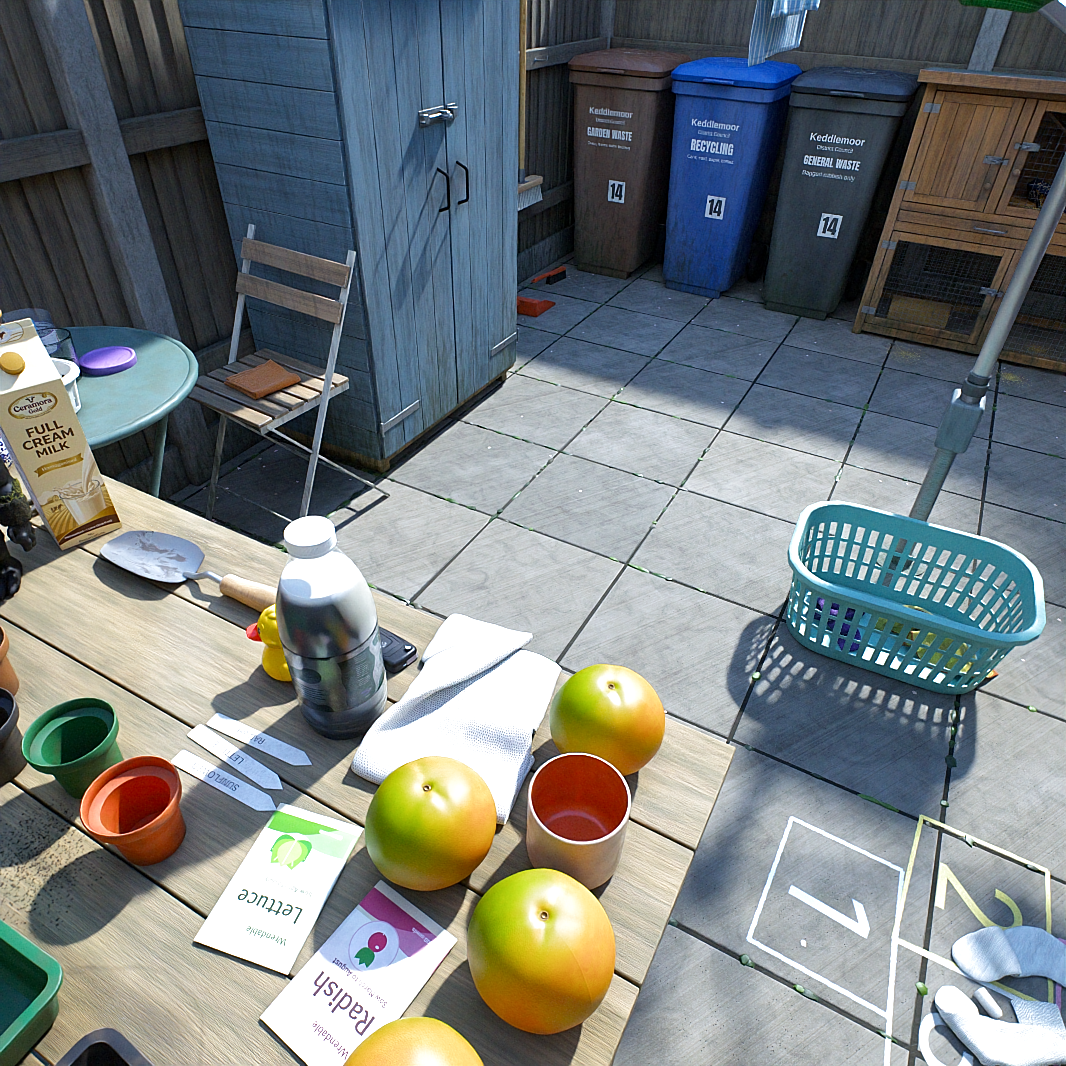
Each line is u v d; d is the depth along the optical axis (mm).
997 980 1333
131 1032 512
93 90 1788
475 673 748
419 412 2562
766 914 1414
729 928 1392
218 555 908
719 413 2936
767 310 3791
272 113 1928
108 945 556
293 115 1900
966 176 3045
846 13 3447
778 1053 1237
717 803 1595
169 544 901
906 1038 1258
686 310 3766
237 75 1917
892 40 3426
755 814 1577
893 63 3433
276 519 2338
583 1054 508
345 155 1908
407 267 2251
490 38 2251
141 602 841
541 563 2201
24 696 734
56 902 579
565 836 631
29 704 727
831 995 1307
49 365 812
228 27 1852
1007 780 1658
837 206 3362
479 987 491
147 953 552
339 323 1973
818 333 3578
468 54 2184
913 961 1354
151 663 771
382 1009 522
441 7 2022
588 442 2745
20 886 588
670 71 3472
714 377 3182
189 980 538
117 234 1954
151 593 853
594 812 645
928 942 1383
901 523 1984
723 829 1548
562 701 645
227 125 2021
